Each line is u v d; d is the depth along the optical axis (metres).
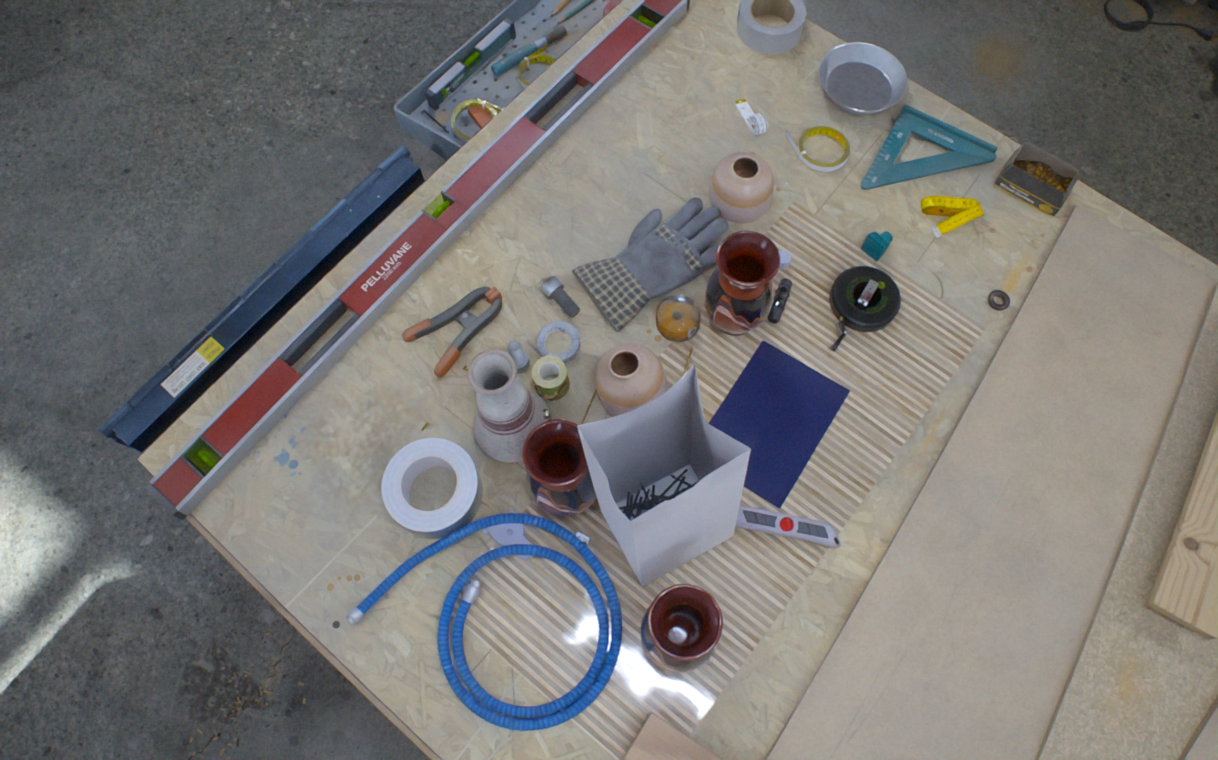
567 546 1.175
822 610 1.137
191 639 2.059
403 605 1.149
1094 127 2.599
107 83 2.738
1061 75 2.679
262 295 1.365
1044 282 1.306
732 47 1.508
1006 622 1.113
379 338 1.302
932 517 1.170
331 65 2.741
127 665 2.036
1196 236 2.445
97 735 1.975
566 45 1.660
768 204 1.353
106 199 2.561
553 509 1.113
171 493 1.184
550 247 1.357
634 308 1.294
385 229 1.376
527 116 1.419
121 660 2.041
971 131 1.431
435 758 1.091
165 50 2.786
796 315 1.302
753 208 1.331
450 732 1.086
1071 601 1.122
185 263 2.467
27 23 2.854
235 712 1.994
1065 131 2.594
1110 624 1.098
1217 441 1.135
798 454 1.218
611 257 1.348
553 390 1.220
